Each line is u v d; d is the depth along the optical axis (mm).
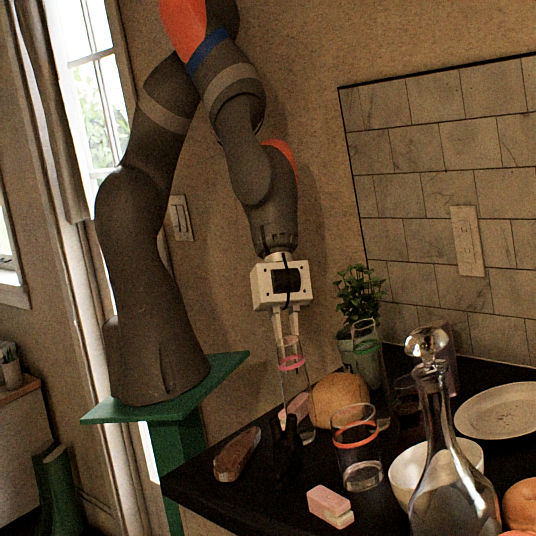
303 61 2212
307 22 2164
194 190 2794
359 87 2059
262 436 1925
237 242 2663
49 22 3418
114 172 2292
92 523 4313
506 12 1691
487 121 1781
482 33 1749
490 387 1818
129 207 2233
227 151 2012
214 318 2888
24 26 3482
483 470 1422
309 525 1547
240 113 2022
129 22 2871
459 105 1830
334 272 2316
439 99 1870
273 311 1969
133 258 2251
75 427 4225
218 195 2686
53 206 3772
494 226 1832
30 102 3700
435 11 1831
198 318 2976
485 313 1913
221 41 2092
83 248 3812
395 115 1986
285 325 2562
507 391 1732
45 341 4275
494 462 1556
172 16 2109
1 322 4776
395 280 2119
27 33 3483
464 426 1655
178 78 2208
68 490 4145
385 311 2176
